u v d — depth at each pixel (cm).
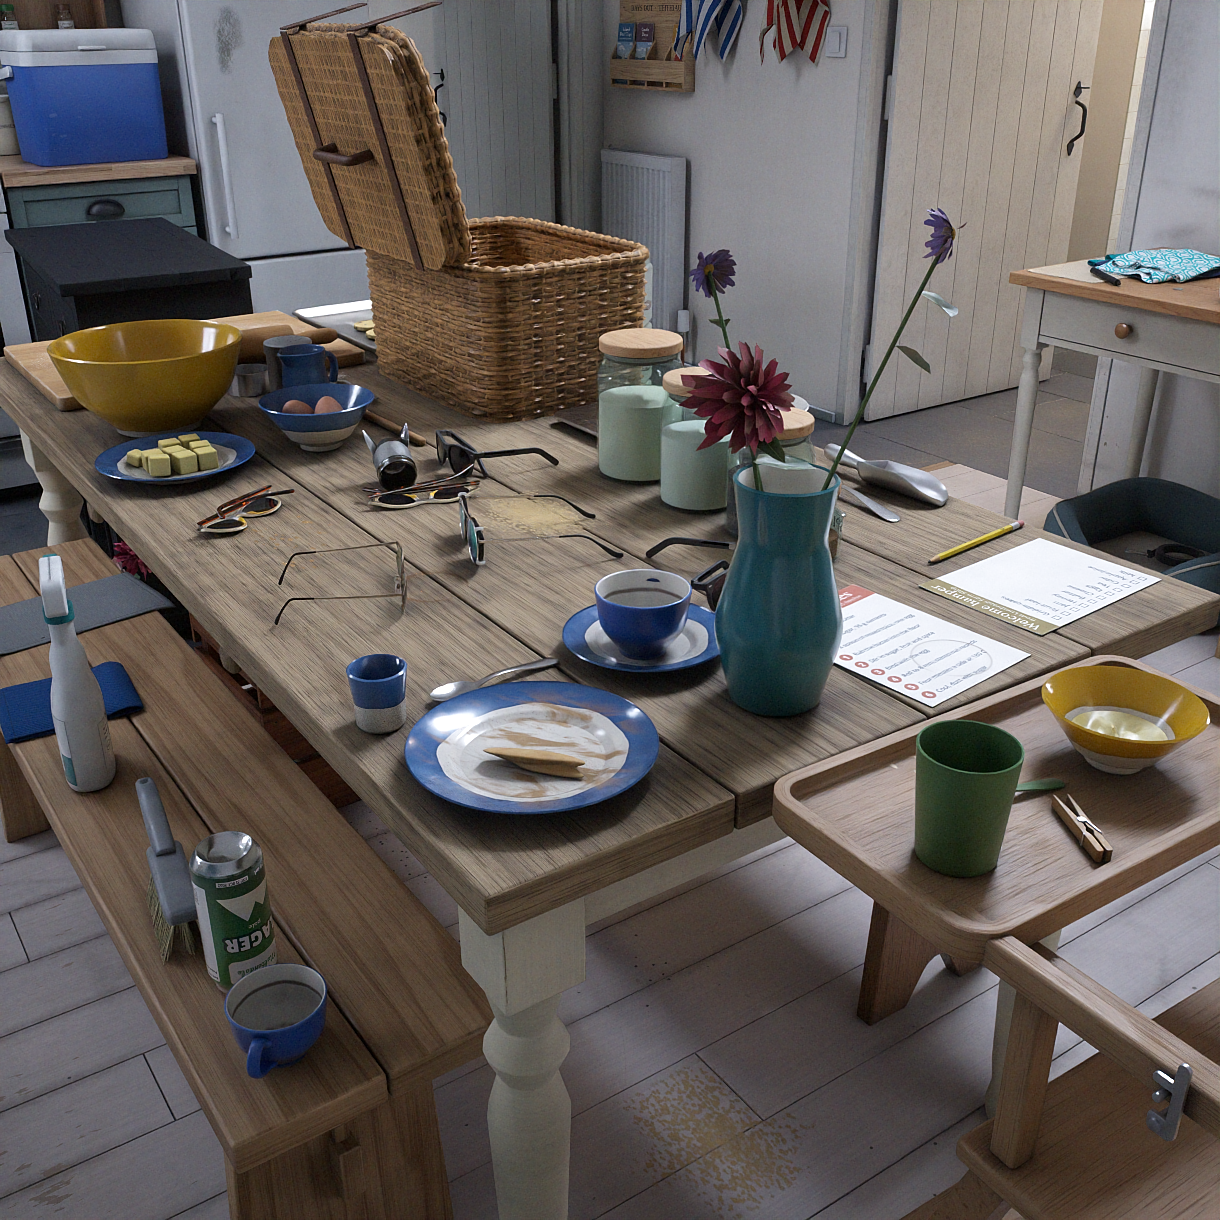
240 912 117.2
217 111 363.2
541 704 107.8
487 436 180.2
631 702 110.9
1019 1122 87.3
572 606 128.8
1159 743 95.2
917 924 85.1
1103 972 189.5
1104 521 322.3
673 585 118.6
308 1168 130.8
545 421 186.6
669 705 110.4
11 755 215.6
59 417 190.2
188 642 290.5
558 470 166.8
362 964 125.4
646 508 153.9
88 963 192.8
